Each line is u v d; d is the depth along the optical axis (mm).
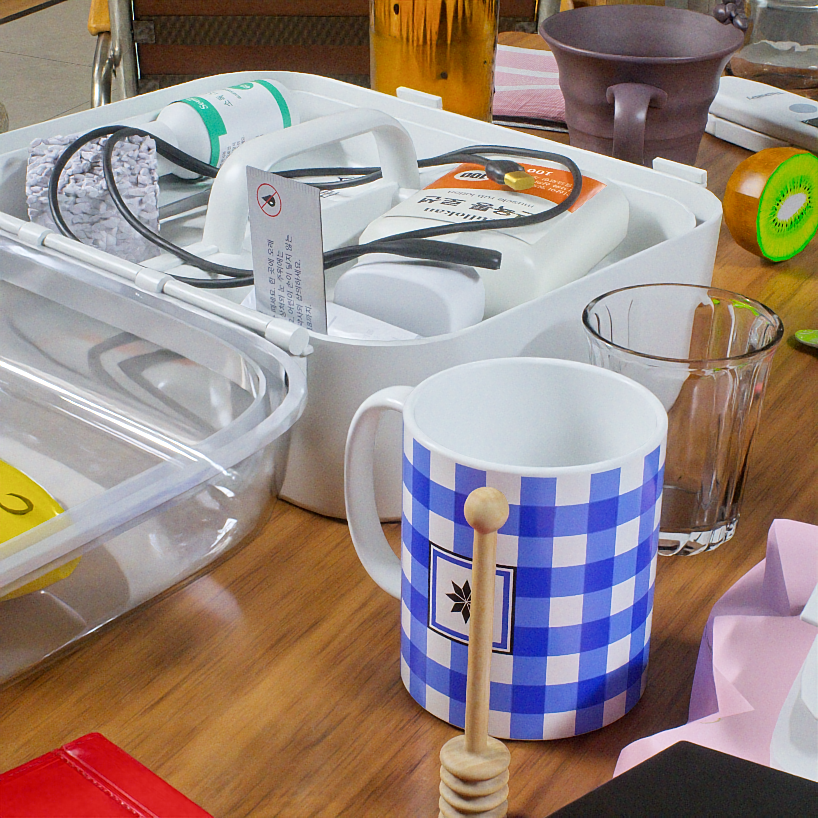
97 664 675
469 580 617
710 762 449
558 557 608
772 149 993
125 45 2162
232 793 612
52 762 592
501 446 678
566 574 611
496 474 598
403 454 632
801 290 979
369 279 776
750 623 601
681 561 742
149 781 584
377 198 904
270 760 628
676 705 658
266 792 613
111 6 2122
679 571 736
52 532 669
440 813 600
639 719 651
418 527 627
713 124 1184
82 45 4034
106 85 2160
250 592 718
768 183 977
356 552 745
